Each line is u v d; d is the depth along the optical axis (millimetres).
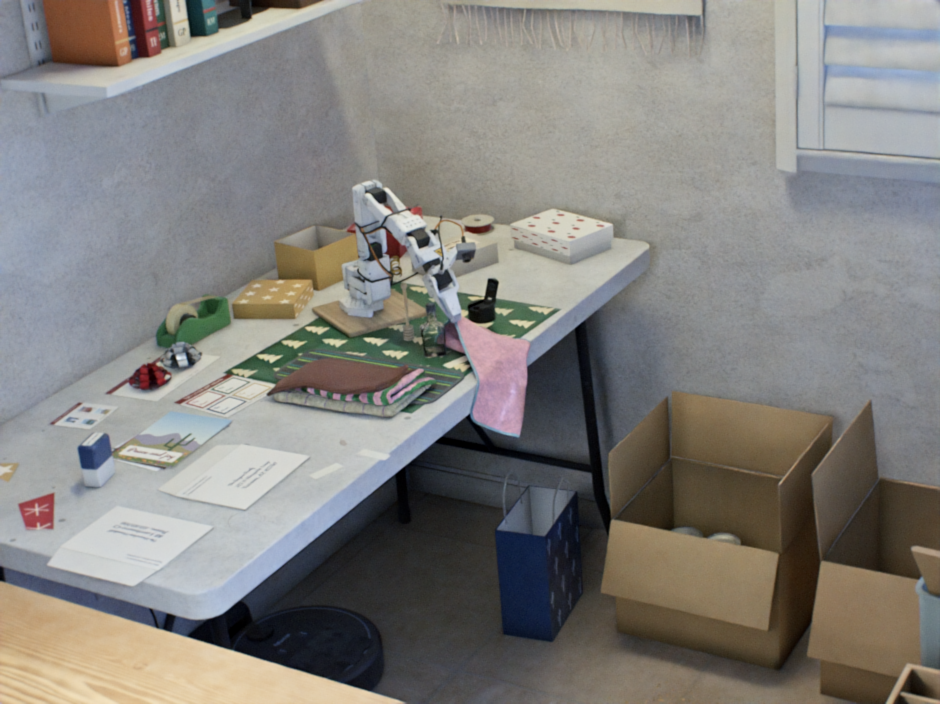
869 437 3305
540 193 3609
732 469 3518
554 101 3504
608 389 3712
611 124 3456
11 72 2795
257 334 3147
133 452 2707
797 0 3111
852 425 3215
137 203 3115
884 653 3020
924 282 3236
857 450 3246
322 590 3705
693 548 3265
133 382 2929
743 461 3504
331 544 3835
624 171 3482
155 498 2558
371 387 2752
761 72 3244
